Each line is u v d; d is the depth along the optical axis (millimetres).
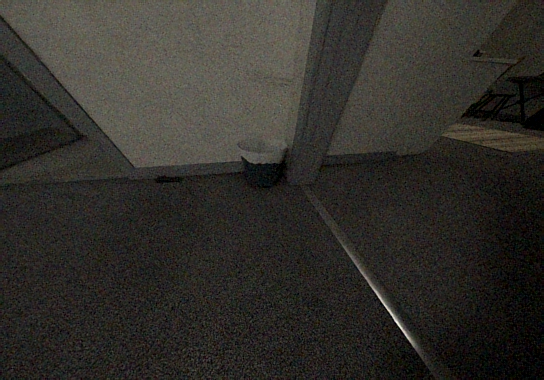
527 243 534
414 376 283
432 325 344
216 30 470
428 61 654
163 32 453
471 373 287
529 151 1333
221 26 466
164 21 438
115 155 699
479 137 1678
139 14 421
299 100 575
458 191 795
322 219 609
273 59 550
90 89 520
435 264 463
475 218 632
